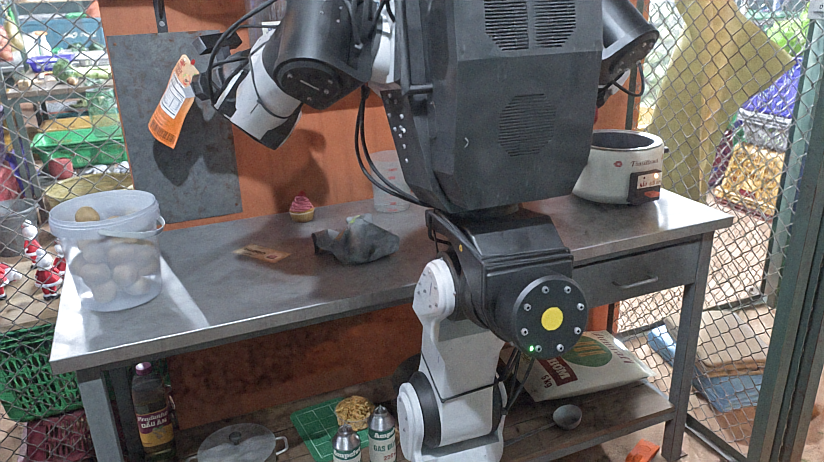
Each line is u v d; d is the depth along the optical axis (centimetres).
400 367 194.2
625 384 195.2
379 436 160.0
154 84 158.6
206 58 161.2
